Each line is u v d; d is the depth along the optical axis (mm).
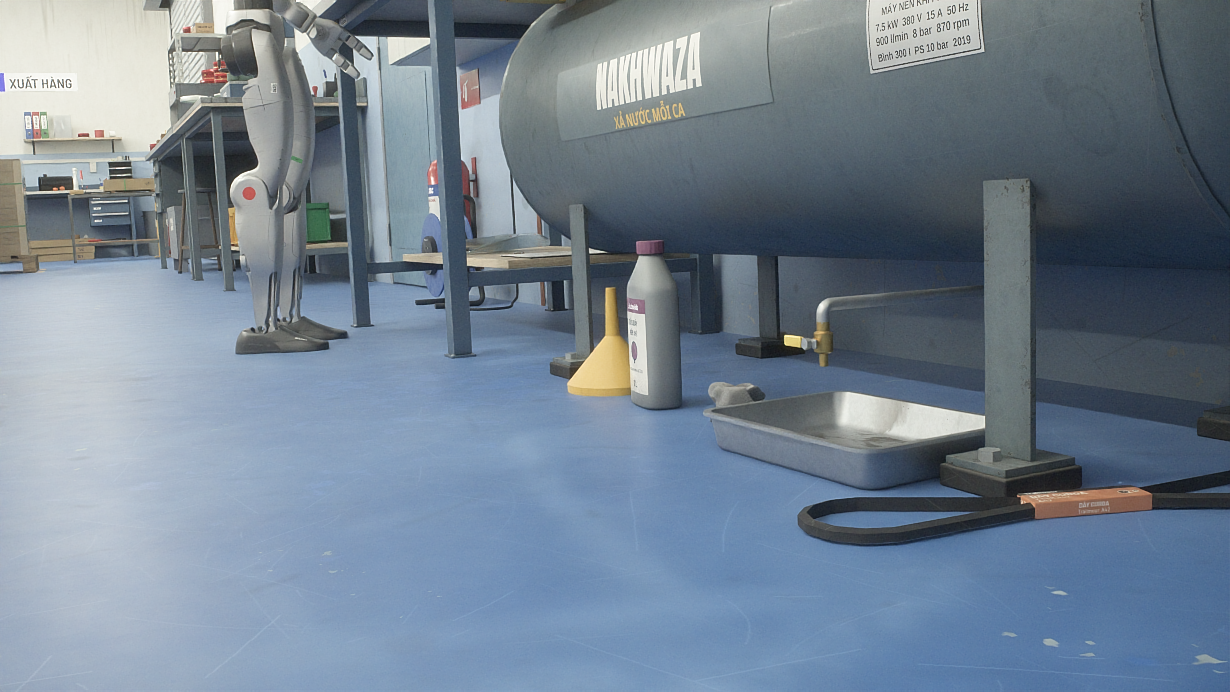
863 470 1097
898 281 2016
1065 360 1688
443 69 2237
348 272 5965
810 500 1078
